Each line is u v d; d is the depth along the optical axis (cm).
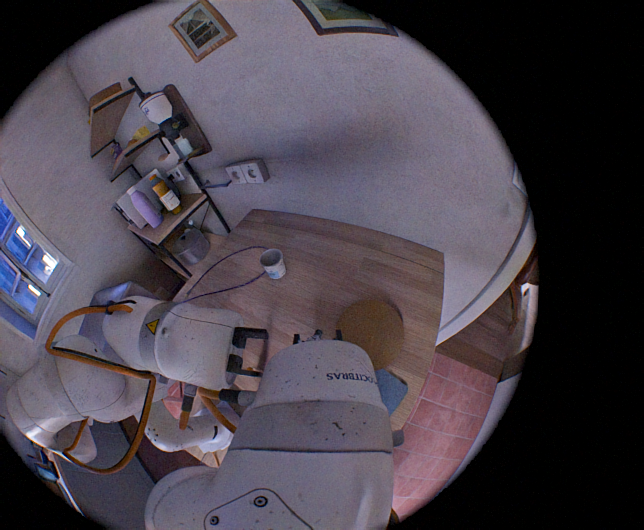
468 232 20.0
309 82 22.1
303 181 51.3
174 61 24.4
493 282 15.2
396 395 21.7
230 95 34.7
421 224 32.7
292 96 27.9
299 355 9.3
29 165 39.2
